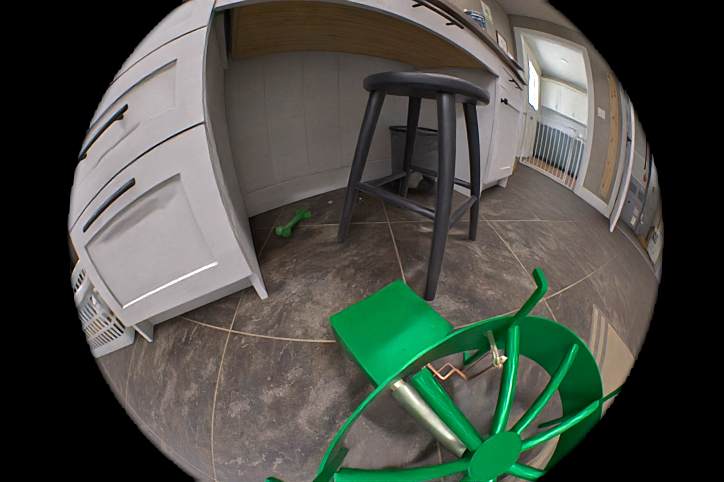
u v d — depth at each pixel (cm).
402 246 57.9
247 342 32.1
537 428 10.5
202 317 34.5
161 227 19.4
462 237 61.2
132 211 13.8
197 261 26.6
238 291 42.9
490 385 23.7
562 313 31.6
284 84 53.1
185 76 10.5
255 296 42.2
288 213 74.1
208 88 17.2
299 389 25.8
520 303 38.1
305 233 63.3
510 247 56.3
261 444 14.6
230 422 16.3
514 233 63.0
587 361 8.9
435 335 24.3
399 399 20.6
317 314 39.6
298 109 62.4
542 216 75.8
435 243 36.7
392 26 27.6
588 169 101.3
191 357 24.9
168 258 22.1
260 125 57.6
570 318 29.3
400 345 23.5
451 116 26.8
